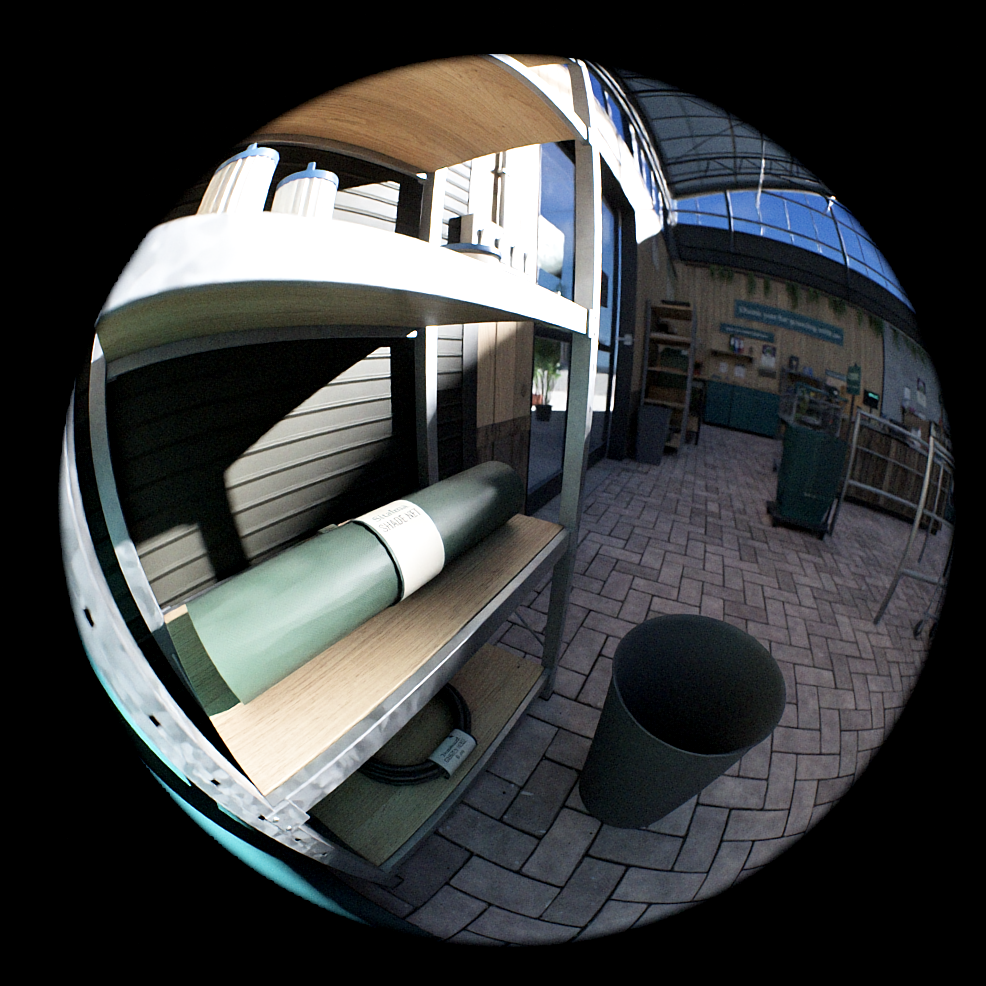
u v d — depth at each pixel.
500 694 0.759
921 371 2.871
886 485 2.103
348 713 0.281
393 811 0.454
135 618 0.297
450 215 0.696
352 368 0.621
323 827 0.453
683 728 0.640
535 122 0.347
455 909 0.309
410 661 0.358
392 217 0.562
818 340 4.614
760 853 0.291
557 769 0.682
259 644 0.247
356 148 0.373
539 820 0.551
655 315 3.469
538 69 0.614
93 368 0.154
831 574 1.387
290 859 0.216
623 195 2.015
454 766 0.541
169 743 0.091
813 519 1.797
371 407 0.690
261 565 0.309
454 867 0.425
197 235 0.077
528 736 0.780
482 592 0.485
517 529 0.667
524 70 0.176
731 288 5.264
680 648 0.612
